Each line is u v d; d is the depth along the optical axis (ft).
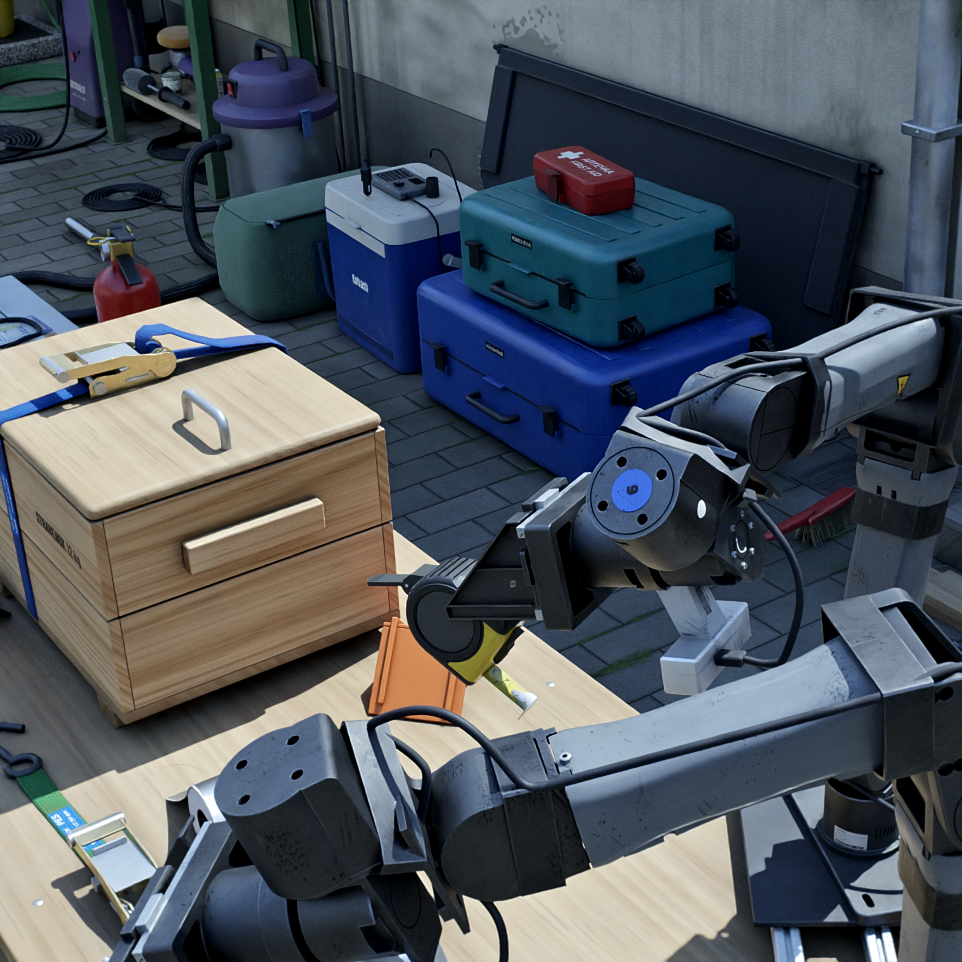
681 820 2.916
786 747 2.882
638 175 13.822
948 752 2.869
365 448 5.593
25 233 17.354
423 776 2.956
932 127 10.985
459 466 12.507
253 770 2.863
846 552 11.189
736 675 10.060
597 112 14.183
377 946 2.934
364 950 2.922
